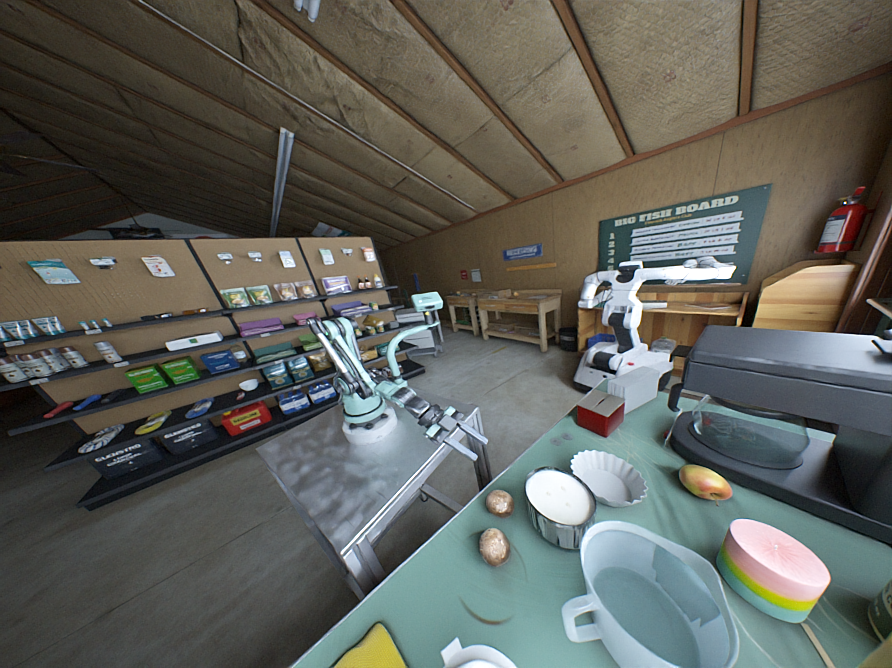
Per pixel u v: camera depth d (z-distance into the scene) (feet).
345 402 1.914
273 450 2.022
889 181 3.675
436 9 4.021
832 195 4.574
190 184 12.876
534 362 8.601
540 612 0.955
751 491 1.307
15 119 9.154
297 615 2.691
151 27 5.037
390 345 2.391
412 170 8.493
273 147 8.429
